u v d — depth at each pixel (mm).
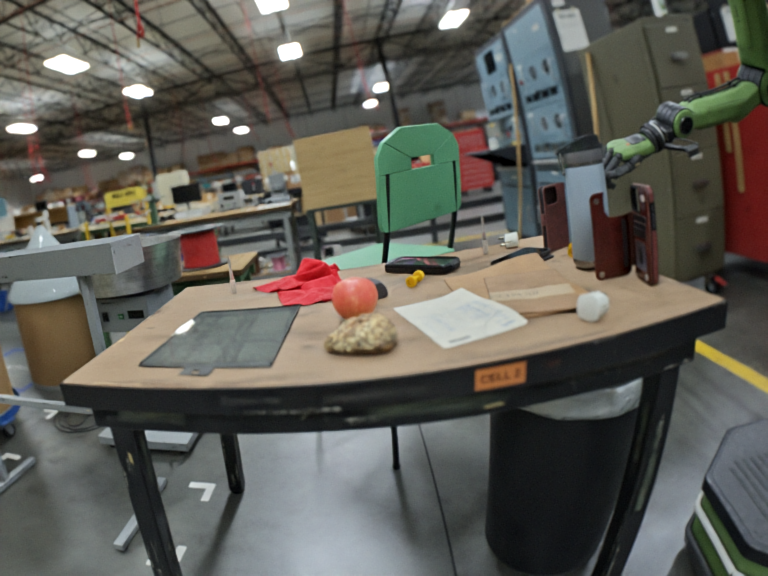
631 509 344
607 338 356
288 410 518
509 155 2862
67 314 2283
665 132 483
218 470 1314
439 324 572
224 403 551
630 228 472
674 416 685
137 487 665
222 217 3370
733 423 496
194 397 566
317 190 3228
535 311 485
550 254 723
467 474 938
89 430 1740
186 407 572
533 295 539
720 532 236
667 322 318
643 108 1313
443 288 733
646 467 341
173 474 1333
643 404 372
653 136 502
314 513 994
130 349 780
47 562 929
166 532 683
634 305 388
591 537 460
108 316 1579
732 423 499
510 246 858
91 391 631
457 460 1015
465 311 580
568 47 1968
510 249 853
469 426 1156
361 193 3105
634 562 392
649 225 408
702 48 1810
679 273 1164
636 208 463
